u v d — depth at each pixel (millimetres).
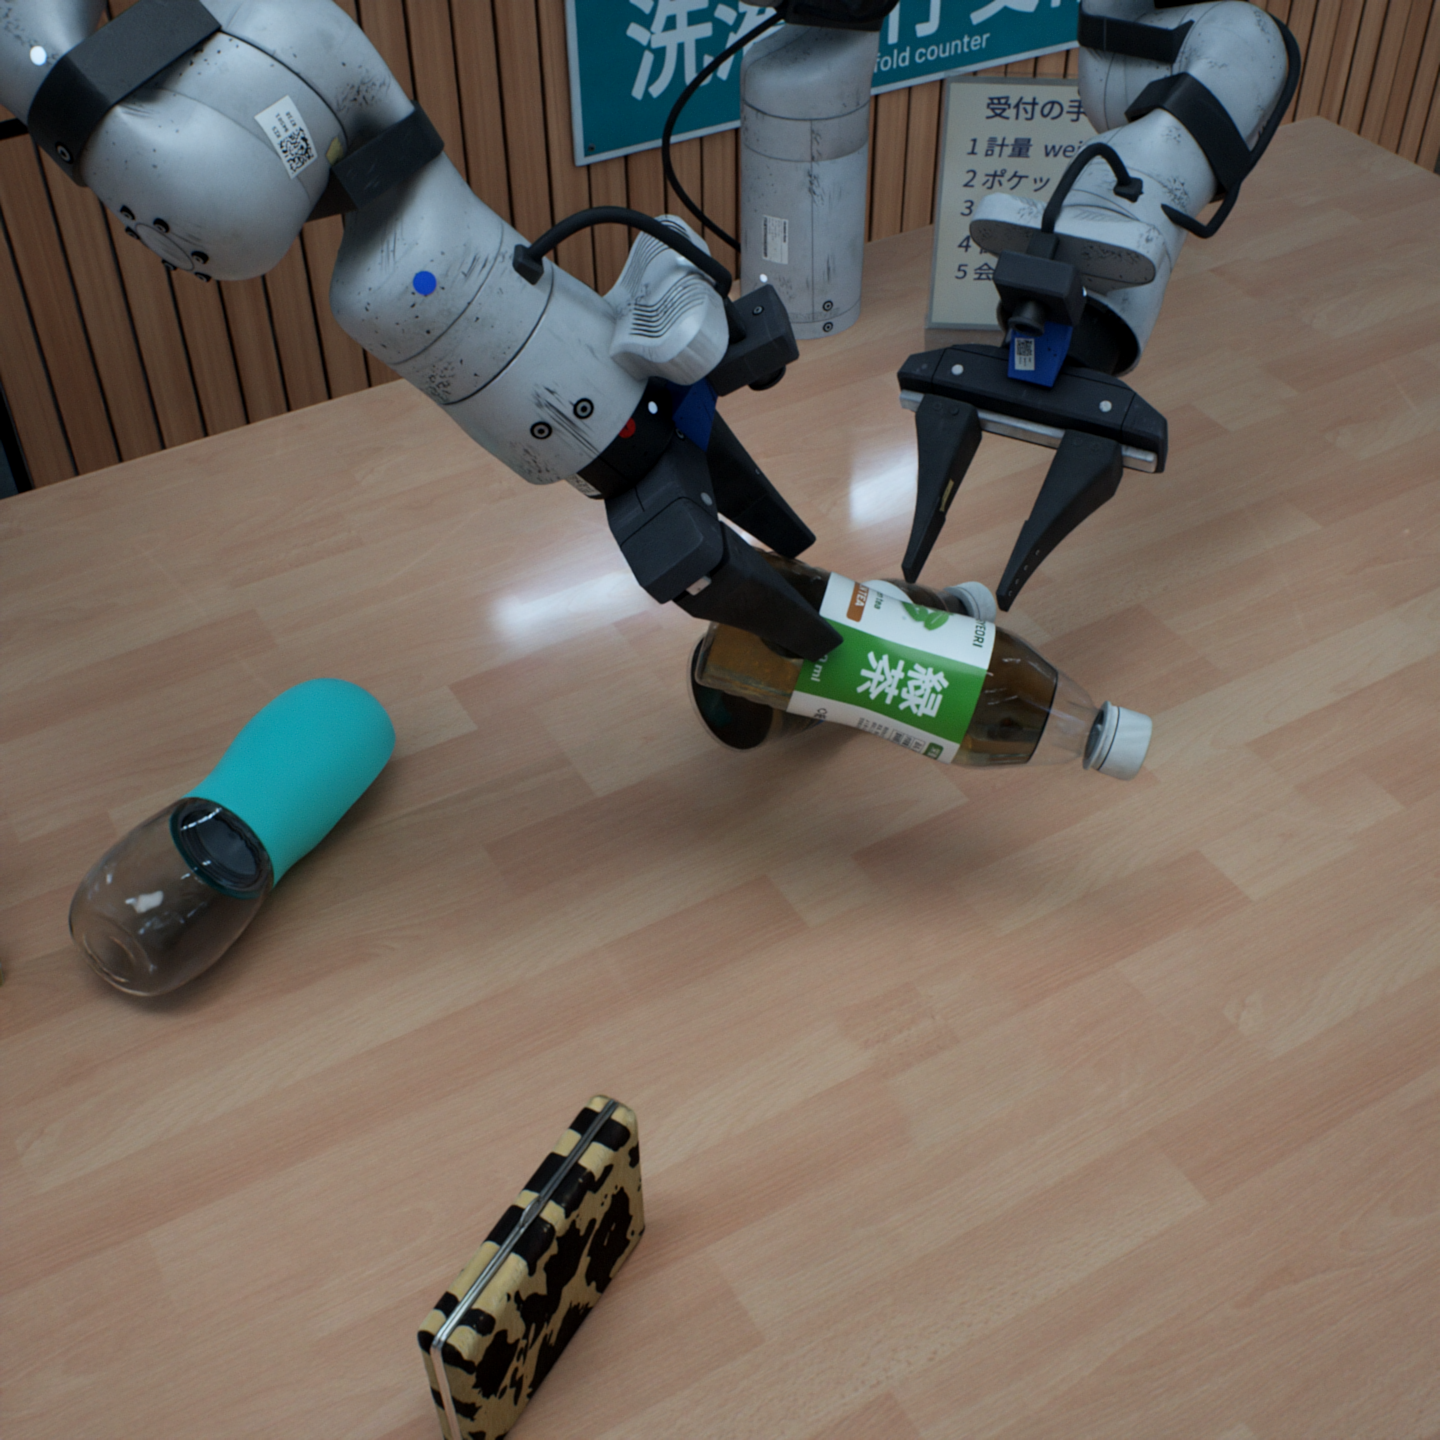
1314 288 1373
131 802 961
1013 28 2213
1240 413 1240
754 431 1226
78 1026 847
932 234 1442
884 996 857
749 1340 724
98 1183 782
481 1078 823
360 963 876
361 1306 737
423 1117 807
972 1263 749
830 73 1185
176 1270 749
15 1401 705
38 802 961
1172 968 868
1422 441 1213
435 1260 753
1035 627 1065
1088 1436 691
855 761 980
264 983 866
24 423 1883
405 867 924
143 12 561
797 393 1263
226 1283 745
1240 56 860
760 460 1200
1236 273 1391
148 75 559
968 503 1161
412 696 1024
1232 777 968
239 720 1010
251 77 570
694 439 709
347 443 1221
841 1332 726
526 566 1114
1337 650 1047
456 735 999
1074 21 2254
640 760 982
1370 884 908
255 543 1136
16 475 2163
